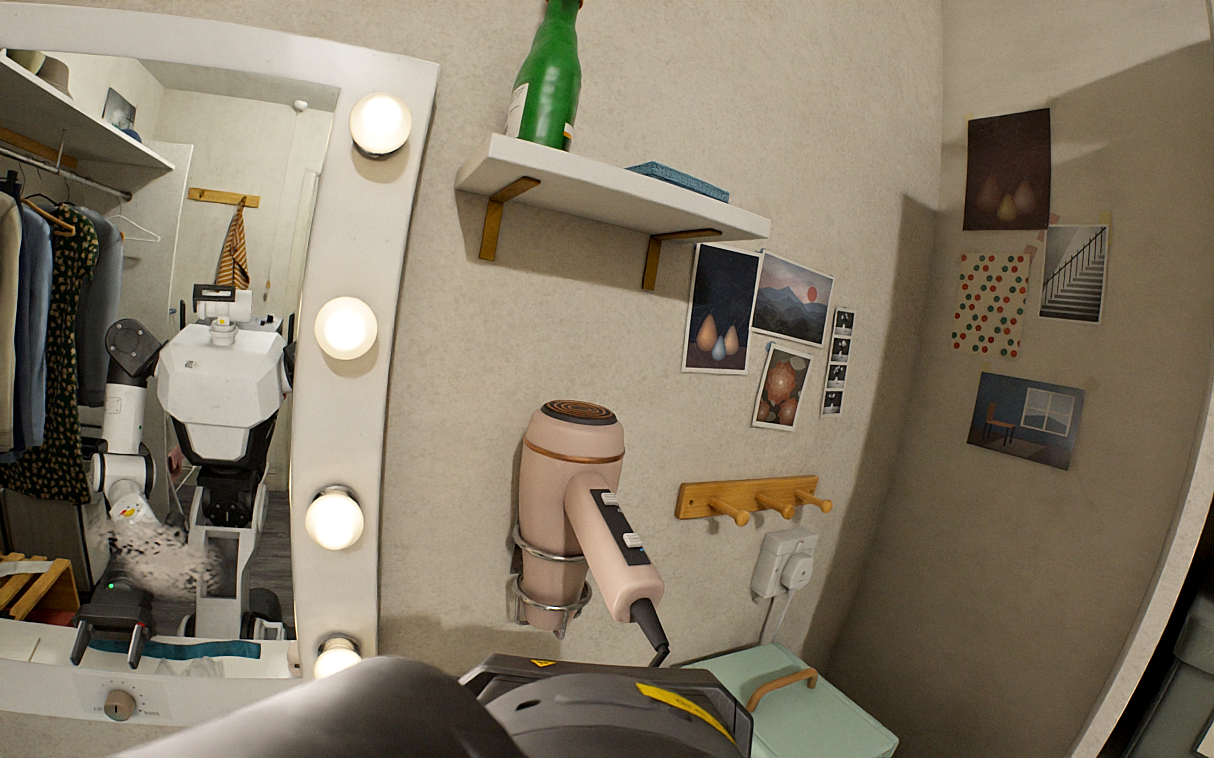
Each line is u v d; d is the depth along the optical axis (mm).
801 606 747
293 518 348
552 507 391
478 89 403
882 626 764
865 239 668
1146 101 430
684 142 506
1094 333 520
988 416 656
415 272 408
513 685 152
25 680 238
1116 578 447
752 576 670
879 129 656
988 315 669
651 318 521
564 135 352
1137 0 409
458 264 423
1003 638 571
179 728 346
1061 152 556
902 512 775
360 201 338
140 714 292
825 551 747
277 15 313
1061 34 527
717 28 502
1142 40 417
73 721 289
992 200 663
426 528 446
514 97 357
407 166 349
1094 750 222
